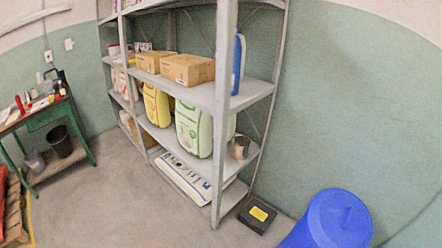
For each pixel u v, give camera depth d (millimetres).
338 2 464
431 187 319
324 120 732
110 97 1815
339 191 669
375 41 426
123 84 1368
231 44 442
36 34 864
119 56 1346
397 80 410
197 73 725
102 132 1945
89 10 1211
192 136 841
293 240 681
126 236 945
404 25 294
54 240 709
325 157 791
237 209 1221
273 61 805
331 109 687
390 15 325
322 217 560
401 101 421
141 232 996
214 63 772
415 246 255
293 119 856
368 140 590
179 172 1243
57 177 1237
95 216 1019
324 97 692
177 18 1141
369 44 452
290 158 960
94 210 1062
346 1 437
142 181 1393
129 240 924
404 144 447
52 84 1074
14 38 659
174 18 1111
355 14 438
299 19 620
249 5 710
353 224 498
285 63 766
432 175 318
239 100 638
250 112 1044
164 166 1288
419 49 279
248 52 882
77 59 1364
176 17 1143
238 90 676
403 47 338
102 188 1261
